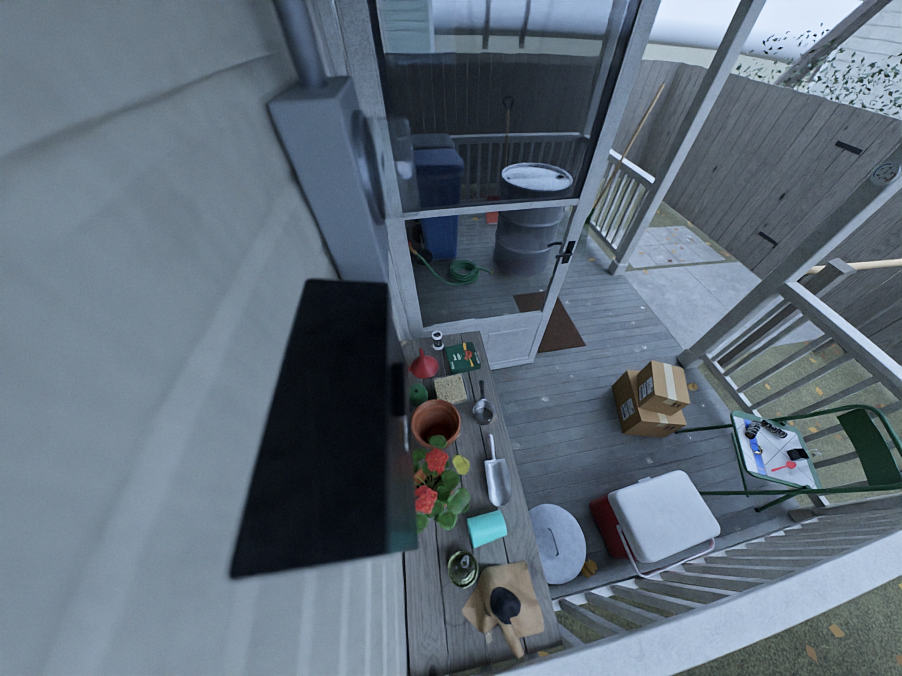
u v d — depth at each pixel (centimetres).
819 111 213.7
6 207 10.2
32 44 10.6
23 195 10.8
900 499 105.5
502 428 95.7
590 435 180.1
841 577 64.7
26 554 9.2
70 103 12.1
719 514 150.9
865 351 113.9
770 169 258.2
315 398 27.8
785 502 153.9
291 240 35.2
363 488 23.8
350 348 32.6
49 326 11.0
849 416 117.3
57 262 11.4
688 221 363.0
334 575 34.1
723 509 152.5
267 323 27.8
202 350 20.0
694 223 350.3
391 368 35.0
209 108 22.9
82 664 10.3
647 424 164.8
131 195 15.2
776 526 146.4
